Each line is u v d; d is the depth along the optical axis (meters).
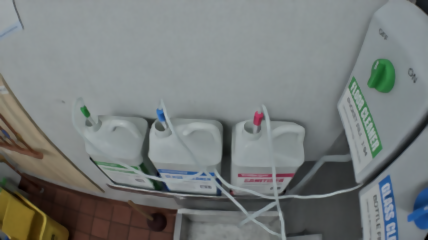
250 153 0.425
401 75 0.193
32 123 0.638
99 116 0.488
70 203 1.423
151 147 0.446
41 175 1.237
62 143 0.757
